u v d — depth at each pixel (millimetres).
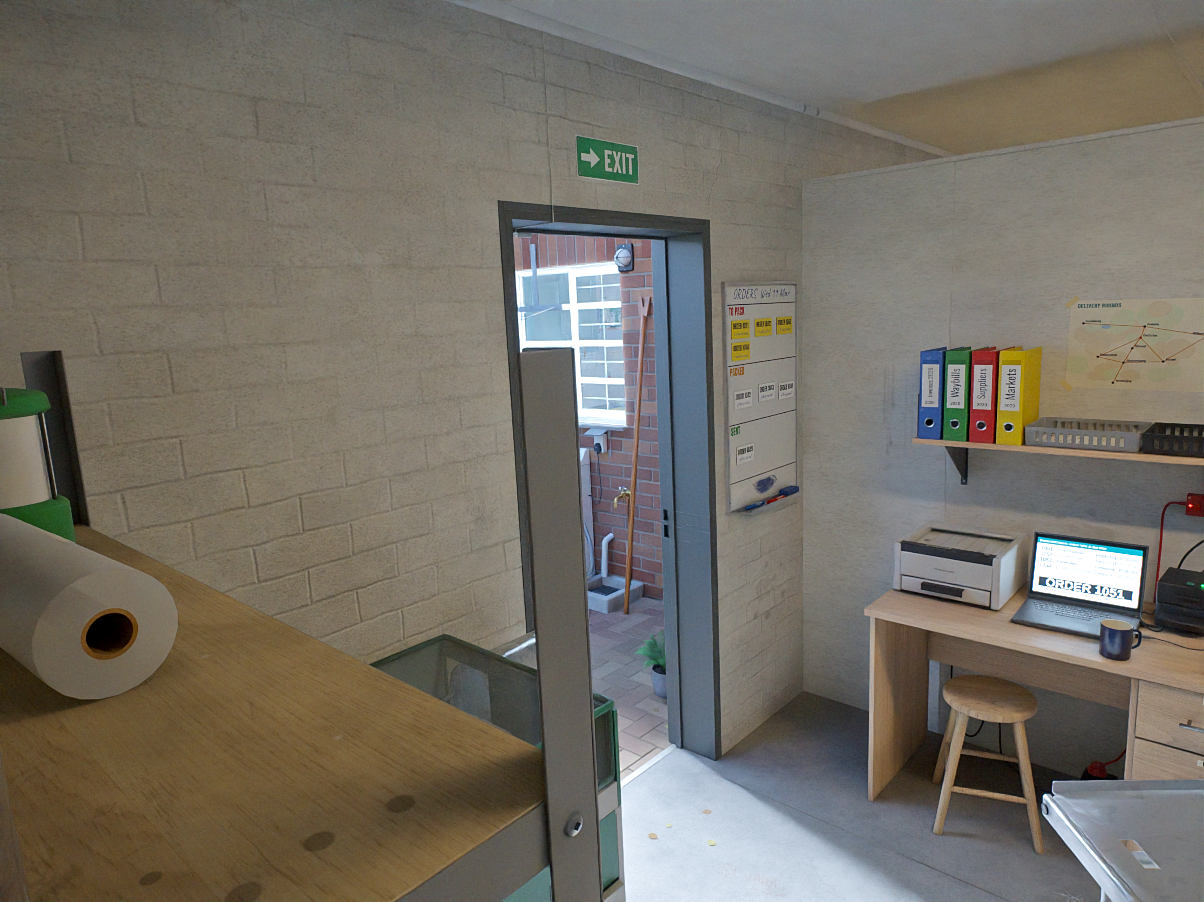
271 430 1694
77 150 1392
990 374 2665
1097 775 2643
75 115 1385
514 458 2224
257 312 1651
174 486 1558
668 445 3046
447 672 2034
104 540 911
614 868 1661
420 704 488
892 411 3199
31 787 418
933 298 3020
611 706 1613
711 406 2930
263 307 1660
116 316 1458
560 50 2228
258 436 1674
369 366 1858
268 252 1658
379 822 375
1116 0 2235
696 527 3033
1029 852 2563
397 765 422
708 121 2778
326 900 326
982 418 2705
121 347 1468
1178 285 2507
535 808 381
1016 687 2716
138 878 344
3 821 278
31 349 1366
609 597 4769
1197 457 2333
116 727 477
